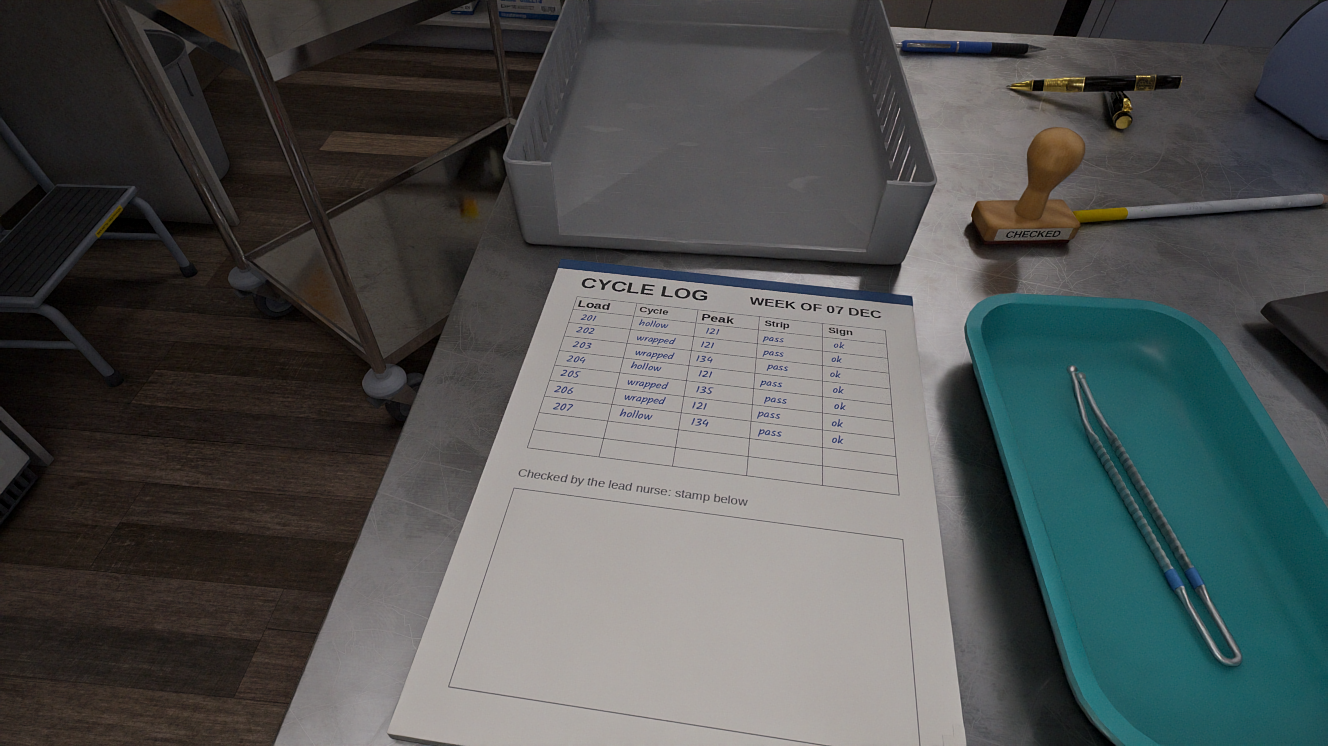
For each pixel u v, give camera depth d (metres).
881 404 0.388
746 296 0.443
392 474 0.362
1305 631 0.311
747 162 0.546
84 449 1.451
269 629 1.217
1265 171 0.557
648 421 0.378
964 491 0.361
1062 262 0.481
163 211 1.918
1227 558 0.335
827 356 0.411
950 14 2.298
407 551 0.334
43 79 1.663
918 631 0.306
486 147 1.891
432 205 1.721
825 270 0.471
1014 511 0.354
